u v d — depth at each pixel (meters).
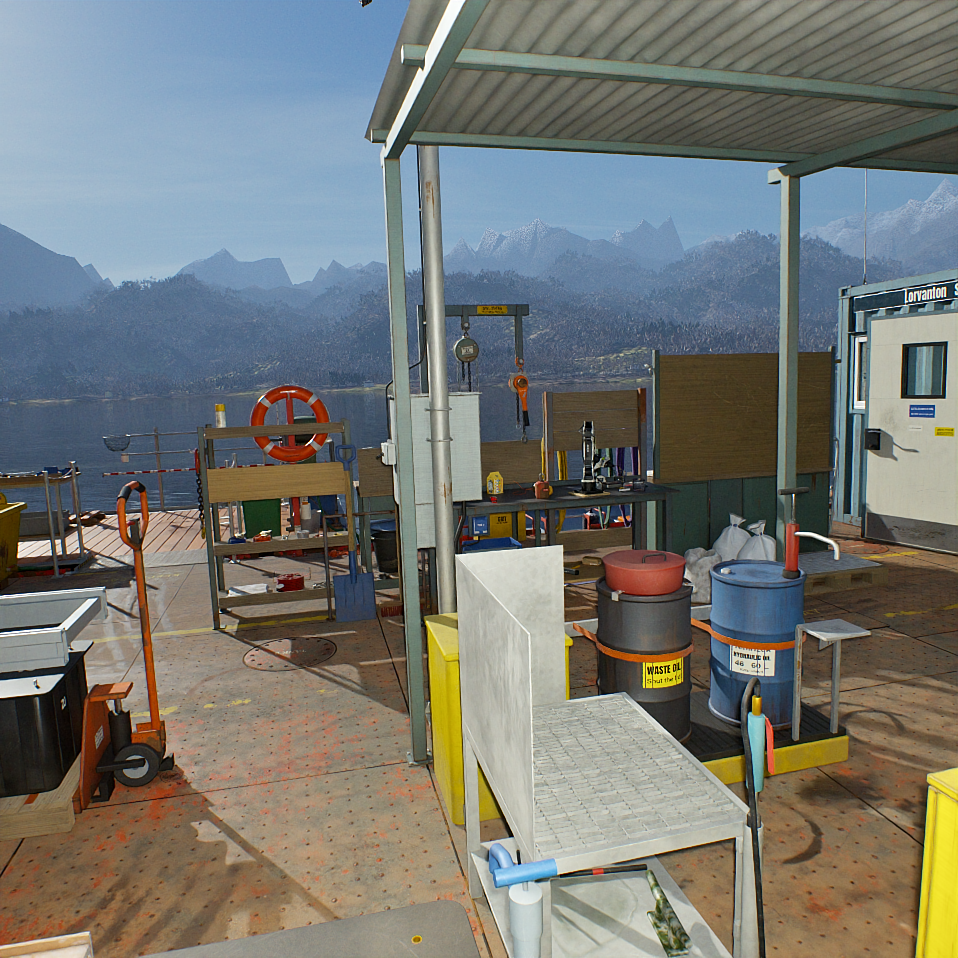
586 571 4.934
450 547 3.304
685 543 5.549
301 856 2.393
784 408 3.226
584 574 4.859
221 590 5.122
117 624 4.925
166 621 4.963
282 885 2.251
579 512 9.668
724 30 1.788
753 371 5.506
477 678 1.872
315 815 2.626
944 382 5.872
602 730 2.015
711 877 2.219
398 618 4.873
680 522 5.517
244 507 7.211
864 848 2.319
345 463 4.782
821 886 2.153
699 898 2.130
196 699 3.668
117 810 2.686
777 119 2.608
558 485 5.156
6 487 6.811
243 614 5.069
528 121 2.601
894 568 5.642
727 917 2.047
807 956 1.889
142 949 1.992
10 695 2.512
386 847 2.428
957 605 4.695
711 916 2.054
